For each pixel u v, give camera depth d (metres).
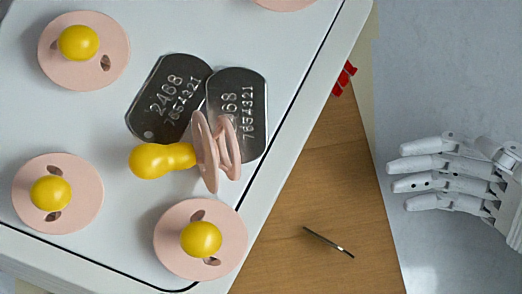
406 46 0.898
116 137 0.529
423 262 0.878
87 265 0.529
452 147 0.764
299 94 0.536
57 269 0.529
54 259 0.530
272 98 0.522
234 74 0.516
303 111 0.535
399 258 0.879
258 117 0.518
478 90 0.893
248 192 0.531
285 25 0.519
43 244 0.531
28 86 0.532
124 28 0.526
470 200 0.797
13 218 0.536
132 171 0.503
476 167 0.769
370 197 0.880
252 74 0.515
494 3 0.901
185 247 0.485
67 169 0.519
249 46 0.521
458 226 0.880
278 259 0.877
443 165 0.781
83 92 0.530
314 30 0.518
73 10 0.528
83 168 0.518
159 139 0.526
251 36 0.521
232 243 0.513
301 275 0.875
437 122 0.891
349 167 0.884
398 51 0.898
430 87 0.894
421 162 0.775
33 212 0.521
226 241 0.513
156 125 0.525
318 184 0.883
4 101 0.533
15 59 0.532
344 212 0.880
